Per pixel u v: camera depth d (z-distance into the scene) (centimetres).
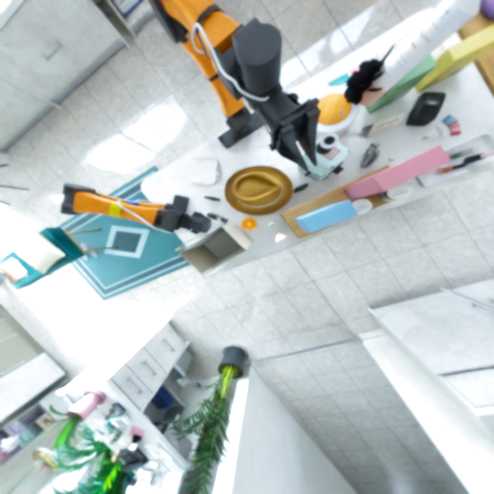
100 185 167.3
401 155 62.0
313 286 155.3
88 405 111.1
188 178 76.6
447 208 125.3
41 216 187.7
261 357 182.4
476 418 73.1
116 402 119.9
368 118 61.1
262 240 77.5
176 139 145.7
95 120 153.4
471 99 55.6
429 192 63.1
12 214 193.8
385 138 61.6
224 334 183.5
